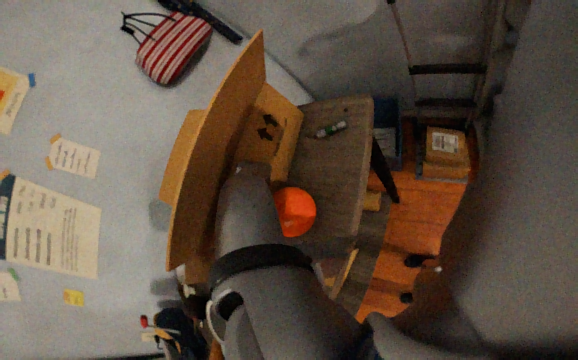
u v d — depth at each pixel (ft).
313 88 3.455
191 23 1.164
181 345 0.864
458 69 1.047
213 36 1.772
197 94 1.845
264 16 1.746
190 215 0.426
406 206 2.818
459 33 0.890
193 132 1.243
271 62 2.735
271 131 0.887
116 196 1.131
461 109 2.059
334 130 0.856
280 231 0.316
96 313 0.608
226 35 1.864
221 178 0.630
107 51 0.711
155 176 1.546
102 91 0.826
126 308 0.962
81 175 0.761
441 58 1.420
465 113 2.040
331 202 0.780
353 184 0.737
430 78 1.904
